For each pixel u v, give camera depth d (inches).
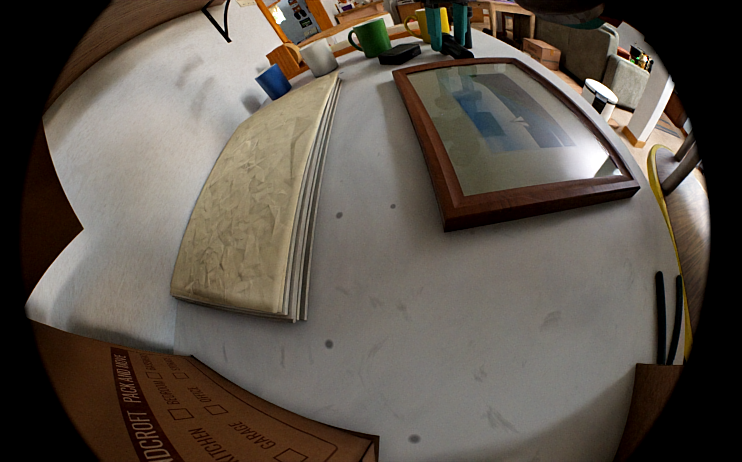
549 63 36.08
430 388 3.95
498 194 4.72
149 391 2.35
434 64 8.77
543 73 6.54
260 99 20.26
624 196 2.84
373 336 5.06
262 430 3.22
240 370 5.99
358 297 5.68
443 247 5.37
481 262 4.79
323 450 2.91
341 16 52.74
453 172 5.53
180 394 3.25
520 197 4.29
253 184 8.48
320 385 4.89
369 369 4.70
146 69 5.29
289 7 109.72
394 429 3.69
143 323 7.06
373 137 8.33
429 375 4.12
